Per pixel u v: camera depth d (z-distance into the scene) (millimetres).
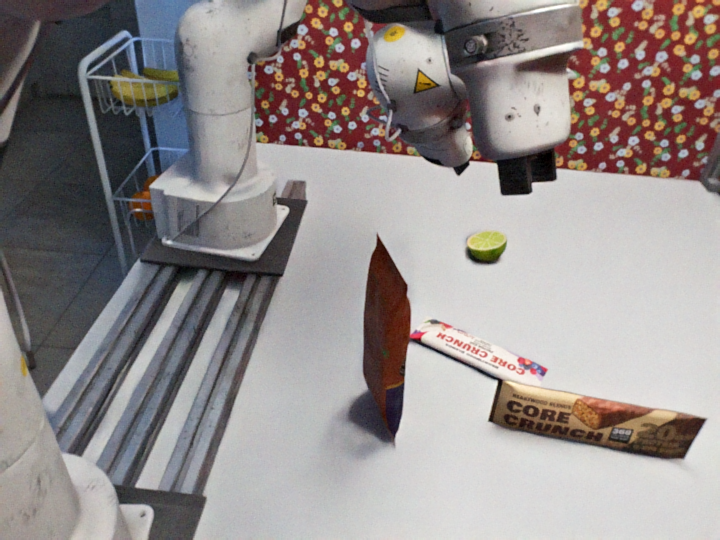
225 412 601
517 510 542
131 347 651
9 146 2757
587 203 986
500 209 959
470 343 690
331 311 747
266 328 718
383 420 576
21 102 3107
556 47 333
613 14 924
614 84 984
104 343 644
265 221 777
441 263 837
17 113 3045
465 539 519
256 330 697
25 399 317
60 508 366
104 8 2981
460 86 555
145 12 1573
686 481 574
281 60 1020
